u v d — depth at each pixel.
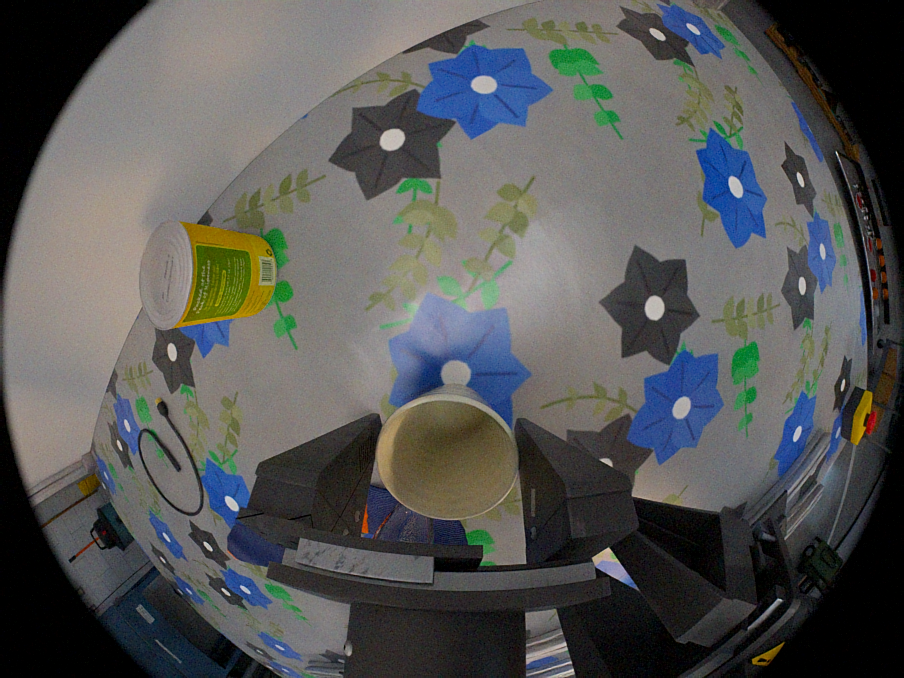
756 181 0.196
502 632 0.064
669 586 0.068
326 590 0.064
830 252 0.187
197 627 1.207
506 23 0.197
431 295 0.241
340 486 0.113
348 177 0.232
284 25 0.115
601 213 0.221
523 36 0.199
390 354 0.250
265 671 1.004
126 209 0.148
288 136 0.229
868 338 0.737
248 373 0.264
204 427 0.281
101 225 0.131
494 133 0.218
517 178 0.223
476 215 0.230
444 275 0.238
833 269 0.190
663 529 0.106
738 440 0.237
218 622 0.392
